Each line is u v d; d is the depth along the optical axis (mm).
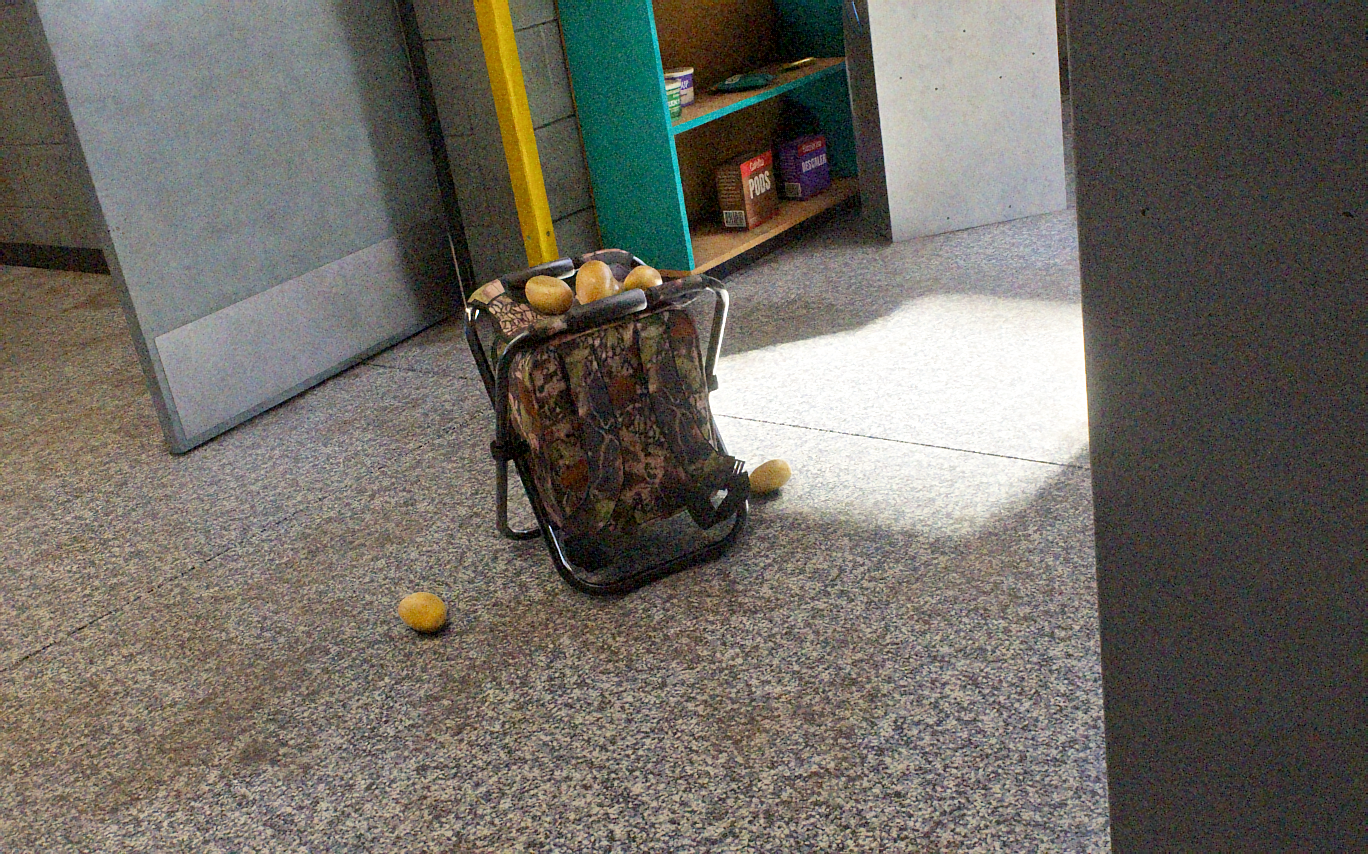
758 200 3437
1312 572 448
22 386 3441
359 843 1498
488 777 1573
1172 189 428
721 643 1761
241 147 2817
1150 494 475
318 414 2866
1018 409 2299
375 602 2026
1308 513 441
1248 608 468
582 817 1477
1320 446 430
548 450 1872
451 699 1742
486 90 3078
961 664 1629
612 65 3068
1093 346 466
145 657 1983
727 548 1983
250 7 2810
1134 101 424
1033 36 3226
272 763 1673
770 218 3495
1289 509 445
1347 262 403
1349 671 454
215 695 1849
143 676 1931
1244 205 416
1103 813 1350
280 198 2911
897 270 3145
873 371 2573
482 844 1462
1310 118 394
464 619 1933
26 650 2067
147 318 2663
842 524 2015
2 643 2102
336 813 1556
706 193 3600
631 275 1859
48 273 4730
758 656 1718
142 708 1848
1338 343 414
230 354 2831
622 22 3001
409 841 1487
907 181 3315
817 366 2647
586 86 3141
